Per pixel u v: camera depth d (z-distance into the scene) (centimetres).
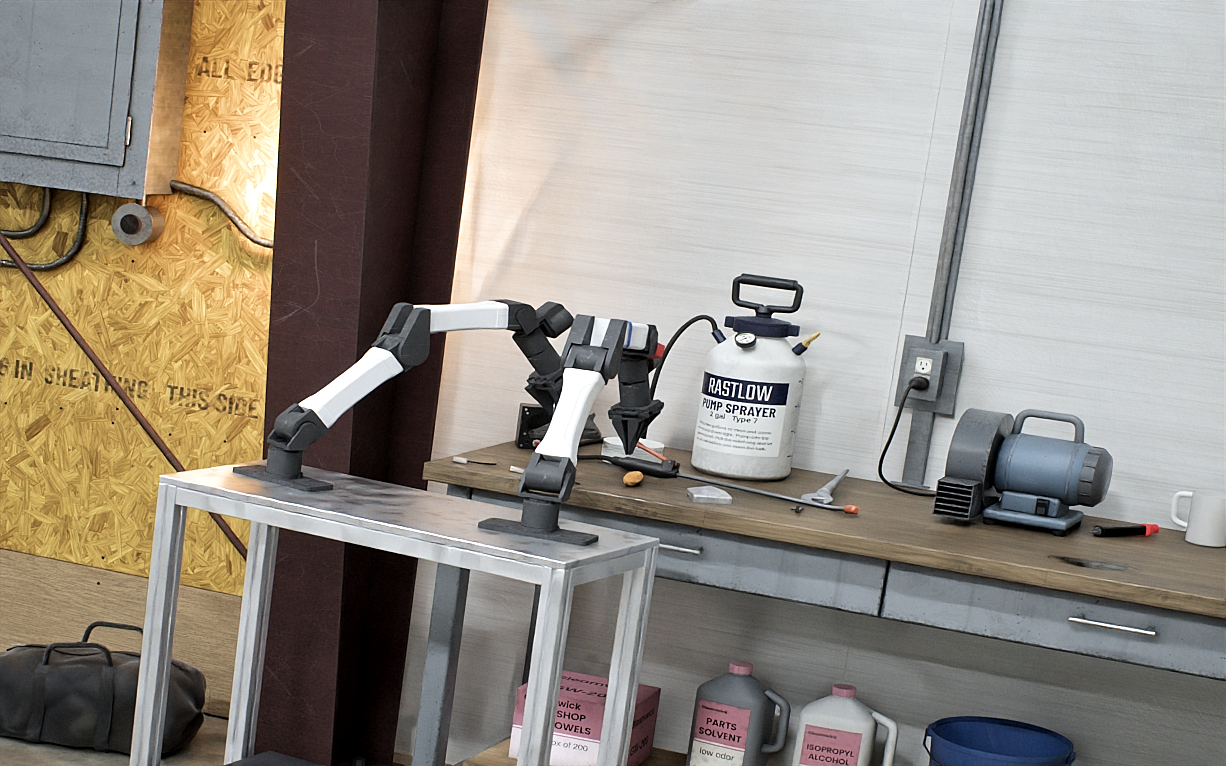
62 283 548.6
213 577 542.8
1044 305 465.6
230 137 526.9
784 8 478.6
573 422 409.4
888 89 472.4
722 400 461.8
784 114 481.1
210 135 528.8
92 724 505.9
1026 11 460.2
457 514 417.8
